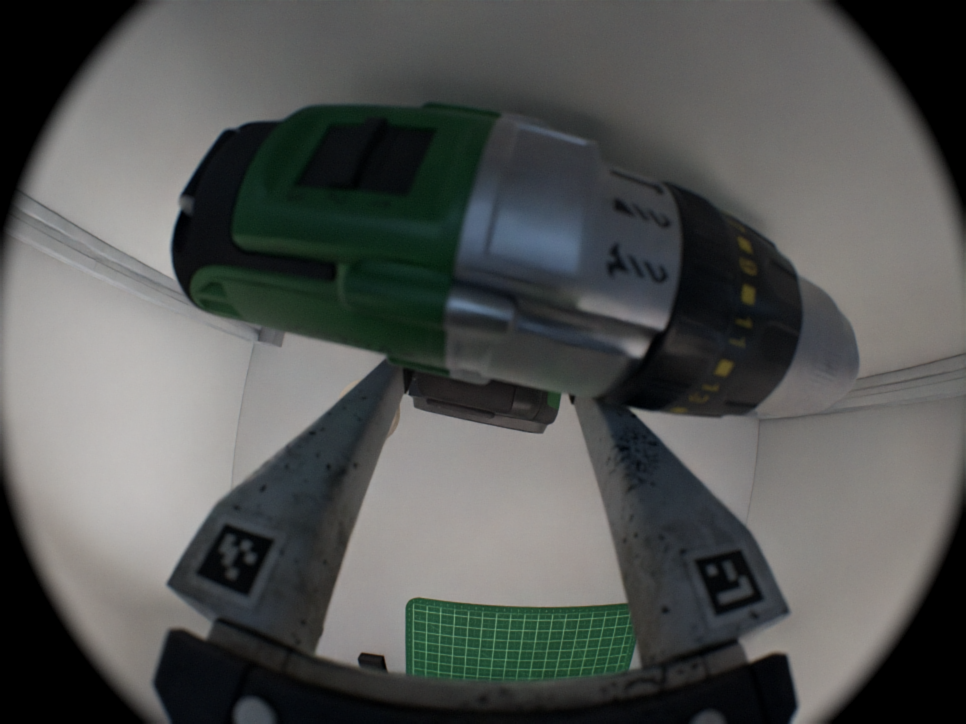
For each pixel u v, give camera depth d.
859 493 0.258
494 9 0.060
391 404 0.108
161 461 0.370
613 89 0.081
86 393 0.231
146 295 0.300
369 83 0.089
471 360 0.067
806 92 0.050
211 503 0.486
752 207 0.111
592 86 0.082
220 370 0.515
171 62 0.058
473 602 0.501
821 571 0.276
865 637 0.142
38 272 0.140
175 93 0.074
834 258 0.115
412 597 0.505
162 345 0.370
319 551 0.053
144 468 0.332
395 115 0.051
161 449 0.372
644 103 0.082
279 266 0.053
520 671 0.463
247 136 0.051
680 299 0.051
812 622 0.245
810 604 0.267
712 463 0.532
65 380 0.197
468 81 0.088
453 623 0.491
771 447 0.488
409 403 0.575
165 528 0.359
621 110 0.088
